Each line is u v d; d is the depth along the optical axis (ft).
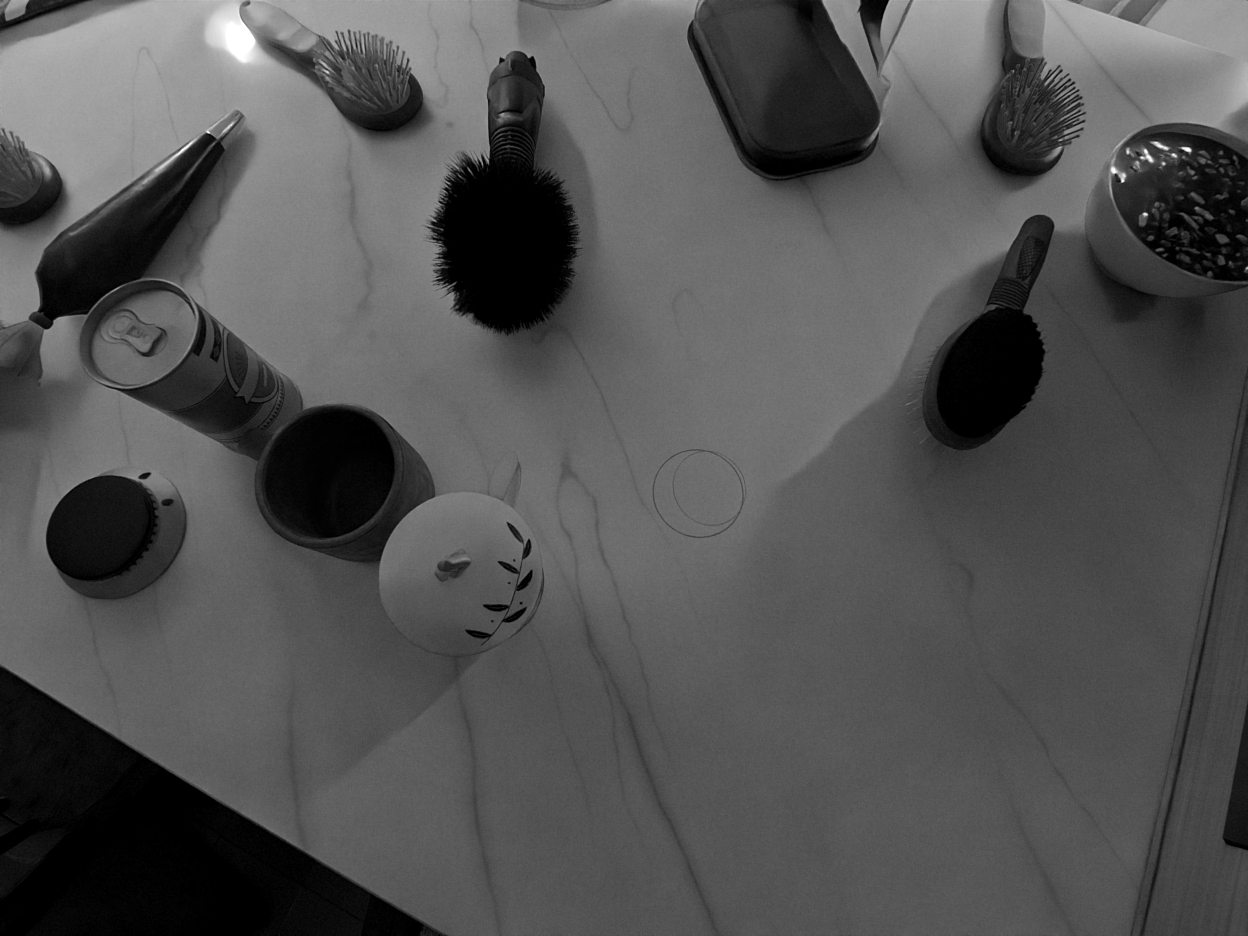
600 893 1.158
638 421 1.422
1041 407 1.422
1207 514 1.347
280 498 1.162
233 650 1.289
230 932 3.351
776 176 1.588
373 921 1.942
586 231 1.566
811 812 1.193
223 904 3.492
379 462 1.378
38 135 1.680
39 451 1.418
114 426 1.433
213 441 1.420
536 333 1.487
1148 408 1.418
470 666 1.276
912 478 1.378
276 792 1.212
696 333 1.483
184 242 1.573
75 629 1.304
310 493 1.296
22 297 1.534
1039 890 1.149
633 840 1.183
